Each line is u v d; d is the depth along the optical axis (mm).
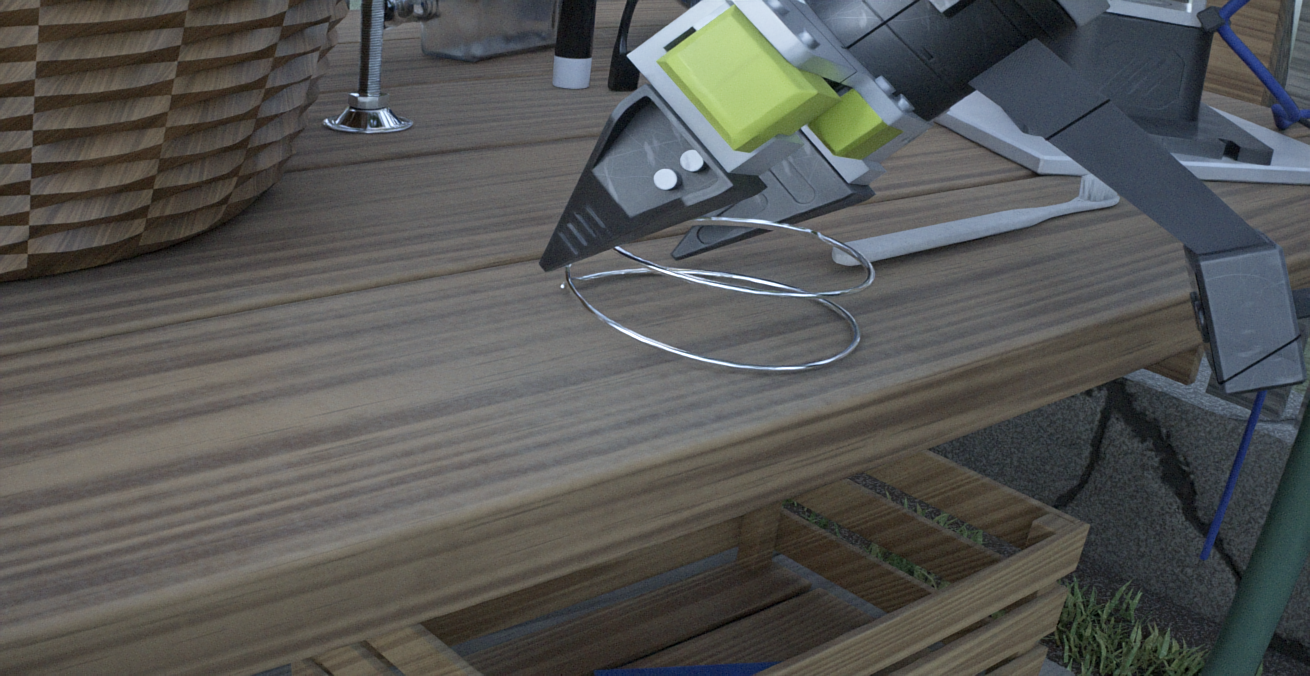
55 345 342
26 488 265
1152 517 1545
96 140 355
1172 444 1504
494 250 436
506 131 595
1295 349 322
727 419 327
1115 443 1565
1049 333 403
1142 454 1539
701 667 1016
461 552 279
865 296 421
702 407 333
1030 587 897
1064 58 674
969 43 330
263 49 389
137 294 376
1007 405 399
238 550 252
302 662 887
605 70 765
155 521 259
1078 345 413
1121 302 436
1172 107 672
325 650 266
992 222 491
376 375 336
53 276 385
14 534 248
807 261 450
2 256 364
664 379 347
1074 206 537
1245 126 733
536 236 453
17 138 335
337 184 497
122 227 383
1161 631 1460
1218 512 1015
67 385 314
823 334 386
